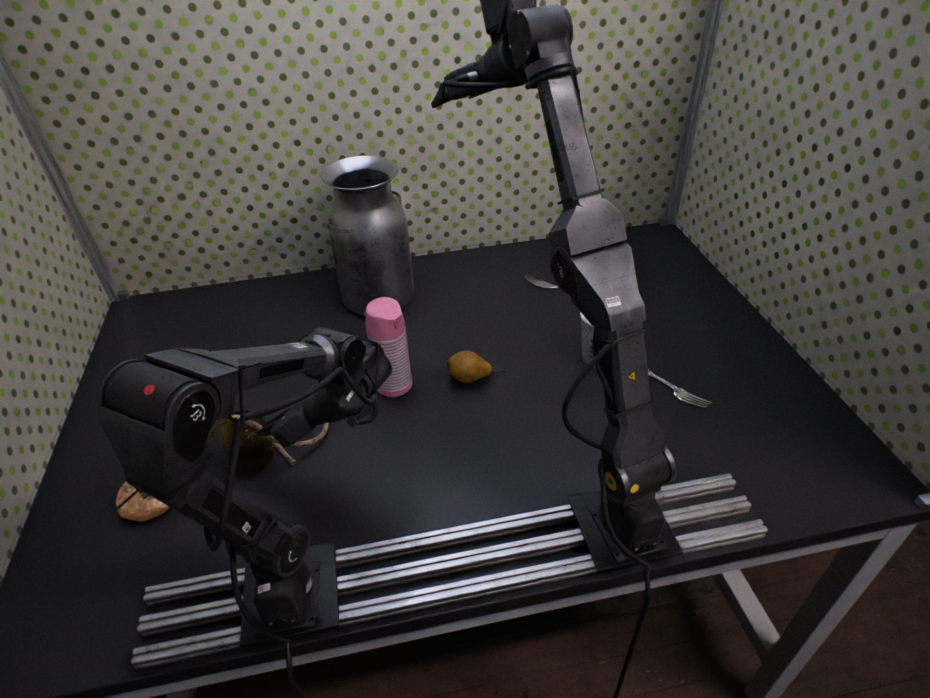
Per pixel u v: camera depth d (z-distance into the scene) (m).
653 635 1.645
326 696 1.559
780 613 1.678
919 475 0.972
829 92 1.028
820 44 1.031
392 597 0.836
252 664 0.822
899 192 0.926
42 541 0.947
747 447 1.036
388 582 0.866
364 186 1.285
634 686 1.551
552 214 1.531
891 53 0.902
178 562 0.911
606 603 1.712
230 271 1.456
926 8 0.839
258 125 1.257
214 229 1.381
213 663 0.800
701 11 1.286
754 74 1.205
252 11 1.127
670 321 1.298
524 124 1.367
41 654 0.815
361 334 1.303
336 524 0.951
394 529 0.940
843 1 0.971
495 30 0.776
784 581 1.747
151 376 0.529
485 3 0.760
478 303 1.371
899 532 0.985
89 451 1.082
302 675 1.600
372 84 1.250
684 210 1.544
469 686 1.565
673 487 0.955
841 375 1.104
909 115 0.890
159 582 0.888
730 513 0.931
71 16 1.078
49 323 1.143
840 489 0.966
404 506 0.971
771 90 1.165
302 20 1.152
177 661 0.802
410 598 0.838
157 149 1.248
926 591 1.710
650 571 0.878
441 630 0.889
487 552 0.885
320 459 1.049
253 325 1.340
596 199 0.731
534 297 1.381
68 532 0.957
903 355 0.966
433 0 1.174
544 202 1.505
